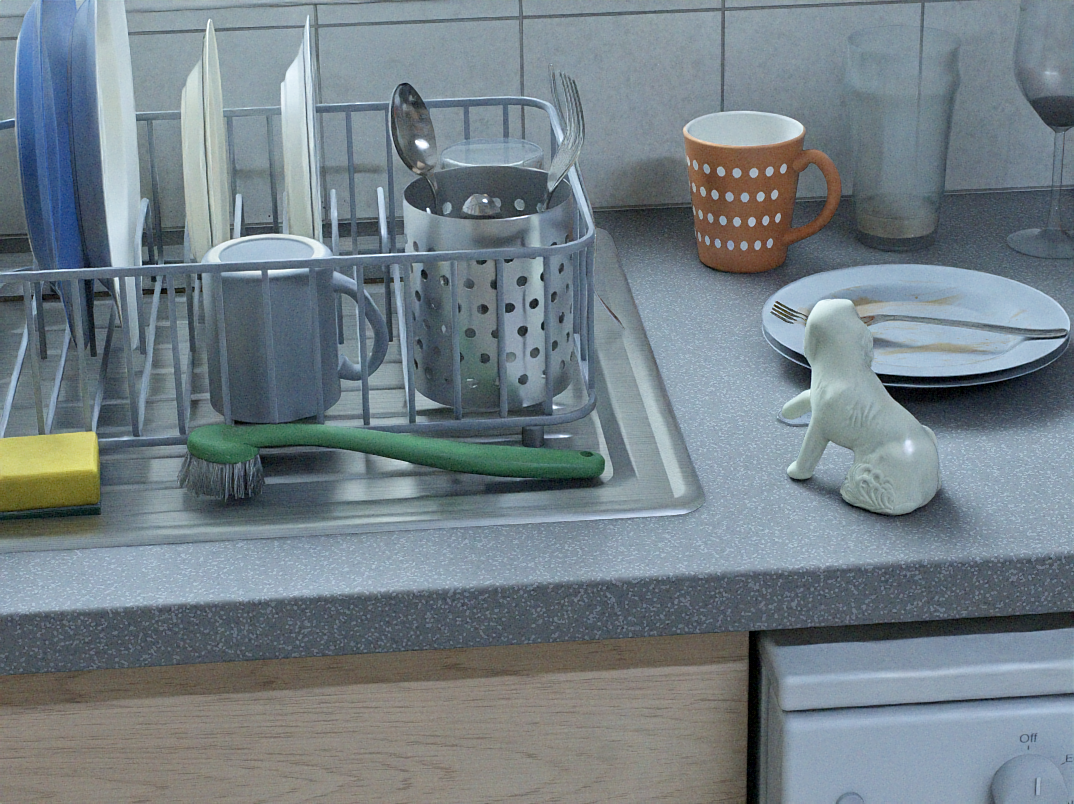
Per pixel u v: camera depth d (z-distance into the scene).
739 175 1.748
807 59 1.891
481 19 1.856
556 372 1.536
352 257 1.464
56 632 1.336
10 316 1.749
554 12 1.859
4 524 1.425
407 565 1.373
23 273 1.450
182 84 1.855
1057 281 1.761
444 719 1.424
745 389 1.592
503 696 1.422
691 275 1.787
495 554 1.384
